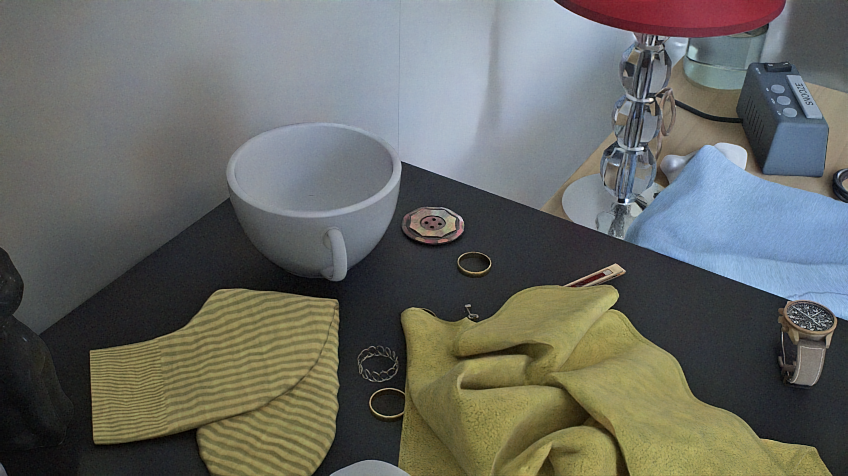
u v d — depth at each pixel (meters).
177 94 0.679
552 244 0.616
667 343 0.548
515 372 0.486
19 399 0.458
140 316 0.554
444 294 0.576
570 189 0.984
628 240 0.905
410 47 0.929
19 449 0.473
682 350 0.544
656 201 0.950
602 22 0.770
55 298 0.644
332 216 0.530
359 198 0.609
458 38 1.006
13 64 0.555
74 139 0.612
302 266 0.559
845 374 0.532
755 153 1.057
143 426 0.484
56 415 0.477
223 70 0.711
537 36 1.177
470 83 1.065
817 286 0.866
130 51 0.628
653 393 0.495
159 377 0.511
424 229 0.618
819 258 0.914
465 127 1.091
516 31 1.121
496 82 1.121
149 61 0.645
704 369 0.533
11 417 0.463
